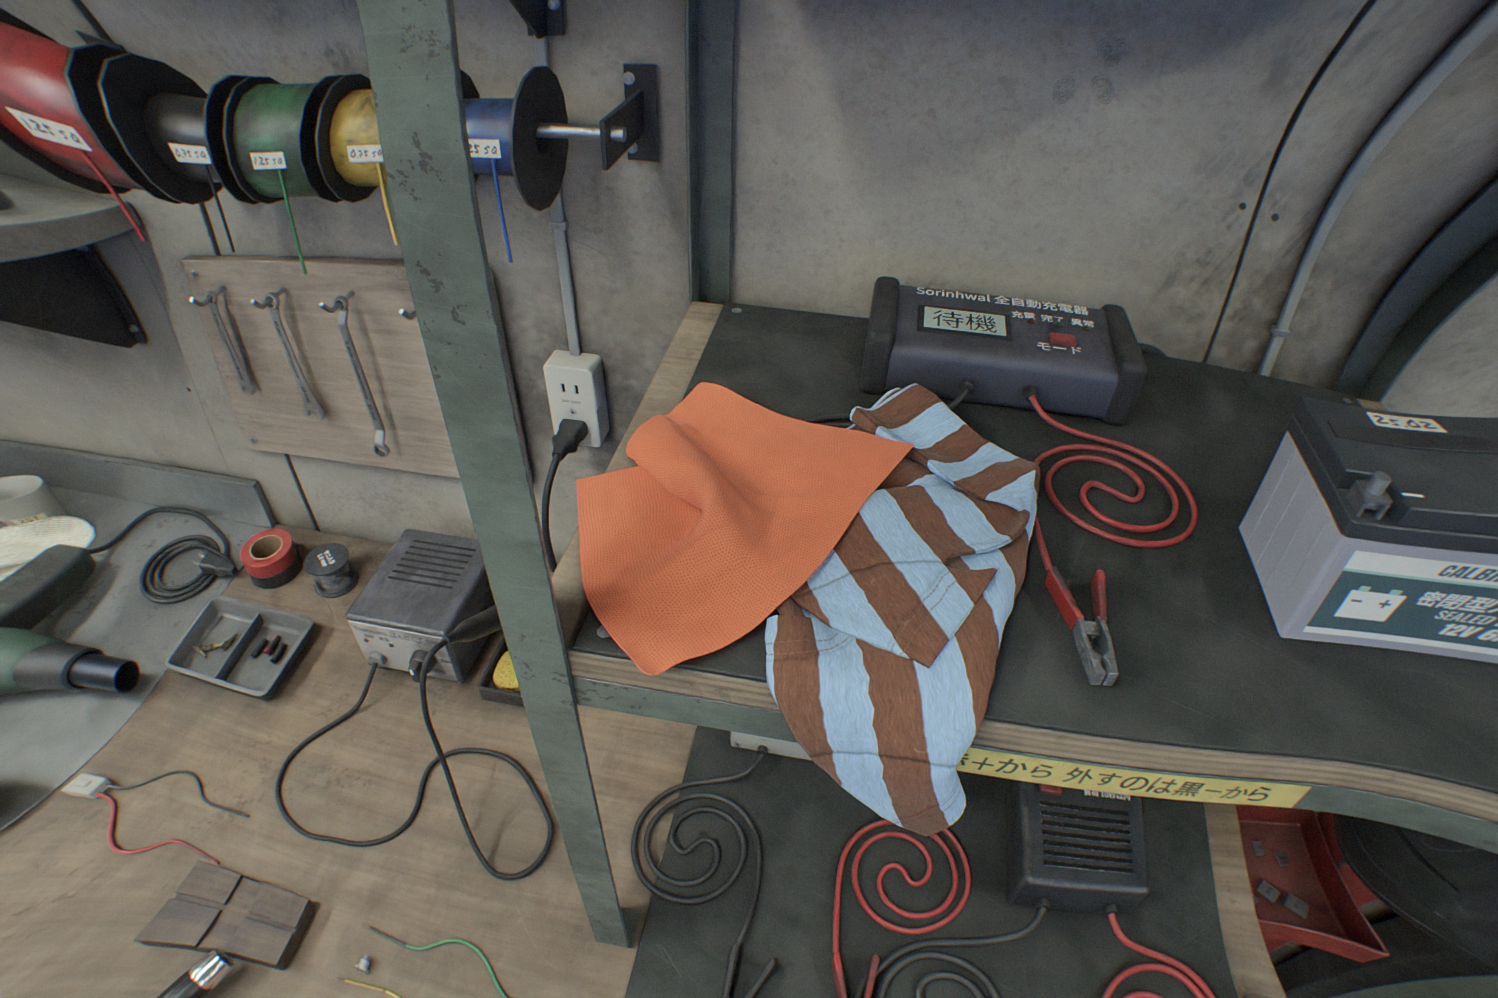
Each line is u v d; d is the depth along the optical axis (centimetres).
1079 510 44.0
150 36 58.4
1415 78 46.3
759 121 55.8
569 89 56.4
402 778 71.4
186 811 66.4
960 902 63.8
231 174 52.7
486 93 57.4
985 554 39.3
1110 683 34.8
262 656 80.5
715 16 50.5
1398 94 46.7
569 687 37.4
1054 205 55.8
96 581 87.1
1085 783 35.6
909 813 35.7
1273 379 56.1
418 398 76.7
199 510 96.2
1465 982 46.4
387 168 21.5
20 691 73.4
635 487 44.2
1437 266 51.5
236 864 63.2
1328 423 35.4
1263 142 49.1
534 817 69.2
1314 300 55.5
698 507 41.7
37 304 70.2
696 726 76.7
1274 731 33.0
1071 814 64.1
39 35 55.7
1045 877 60.1
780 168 57.8
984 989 58.7
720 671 35.1
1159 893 64.1
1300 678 35.2
